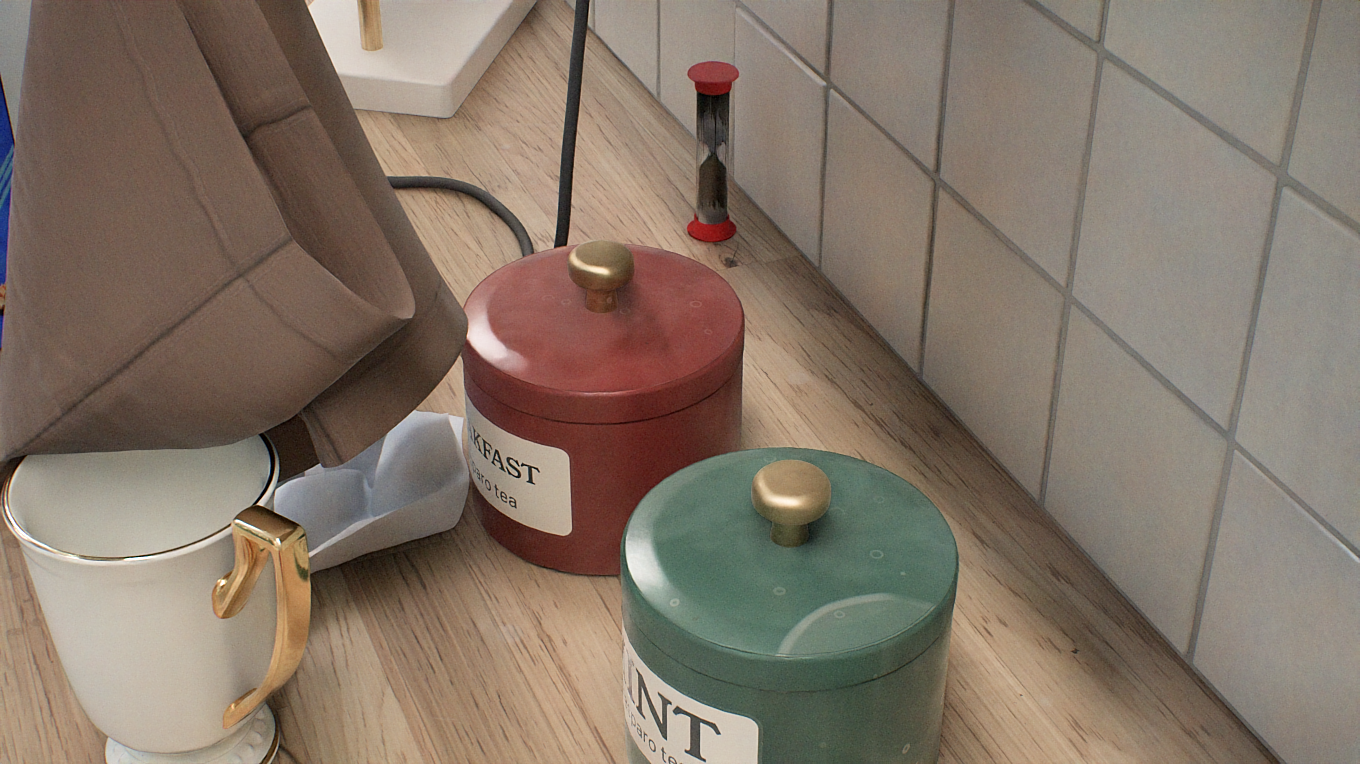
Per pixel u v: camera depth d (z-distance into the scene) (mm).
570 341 754
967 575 782
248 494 670
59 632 637
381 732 710
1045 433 798
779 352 916
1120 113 697
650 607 632
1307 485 644
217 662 641
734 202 1035
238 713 654
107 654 628
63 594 618
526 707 720
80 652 634
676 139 1095
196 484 682
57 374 613
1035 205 765
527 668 737
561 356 746
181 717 649
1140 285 709
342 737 708
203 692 645
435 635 753
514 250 994
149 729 651
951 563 648
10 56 968
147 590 612
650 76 1132
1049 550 795
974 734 708
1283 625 674
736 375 772
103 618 618
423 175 1061
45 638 752
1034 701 722
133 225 588
